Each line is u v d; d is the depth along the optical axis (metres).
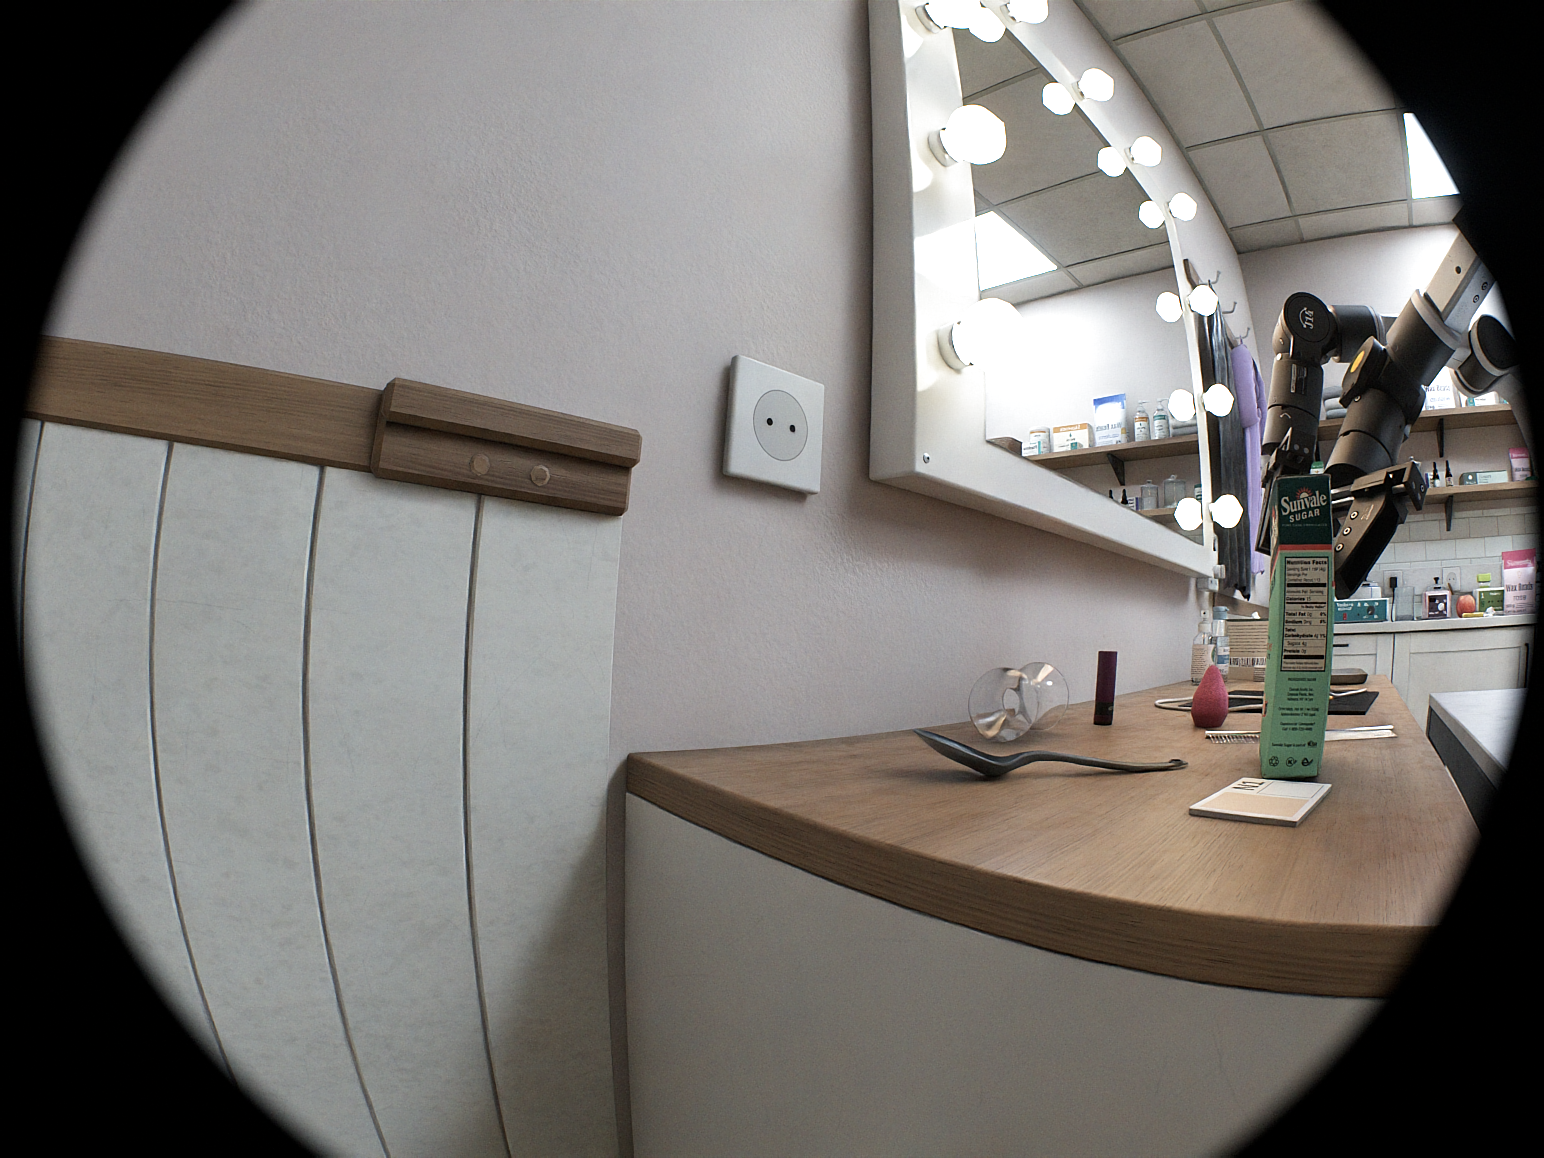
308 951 0.256
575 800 0.379
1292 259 2.120
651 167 0.436
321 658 0.290
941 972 0.220
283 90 0.257
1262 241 2.184
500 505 0.362
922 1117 0.207
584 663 0.390
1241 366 1.621
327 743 0.287
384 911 0.292
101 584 0.205
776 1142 0.263
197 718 0.238
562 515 0.386
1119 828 0.255
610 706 0.404
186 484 0.242
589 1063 0.358
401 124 0.315
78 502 0.195
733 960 0.308
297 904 0.259
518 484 0.359
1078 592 0.819
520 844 0.353
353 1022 0.262
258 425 0.267
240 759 0.252
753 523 0.483
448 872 0.322
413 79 0.316
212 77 0.220
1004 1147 0.175
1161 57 1.399
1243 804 0.254
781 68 0.527
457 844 0.328
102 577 0.205
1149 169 1.377
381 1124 0.251
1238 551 1.376
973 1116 0.190
